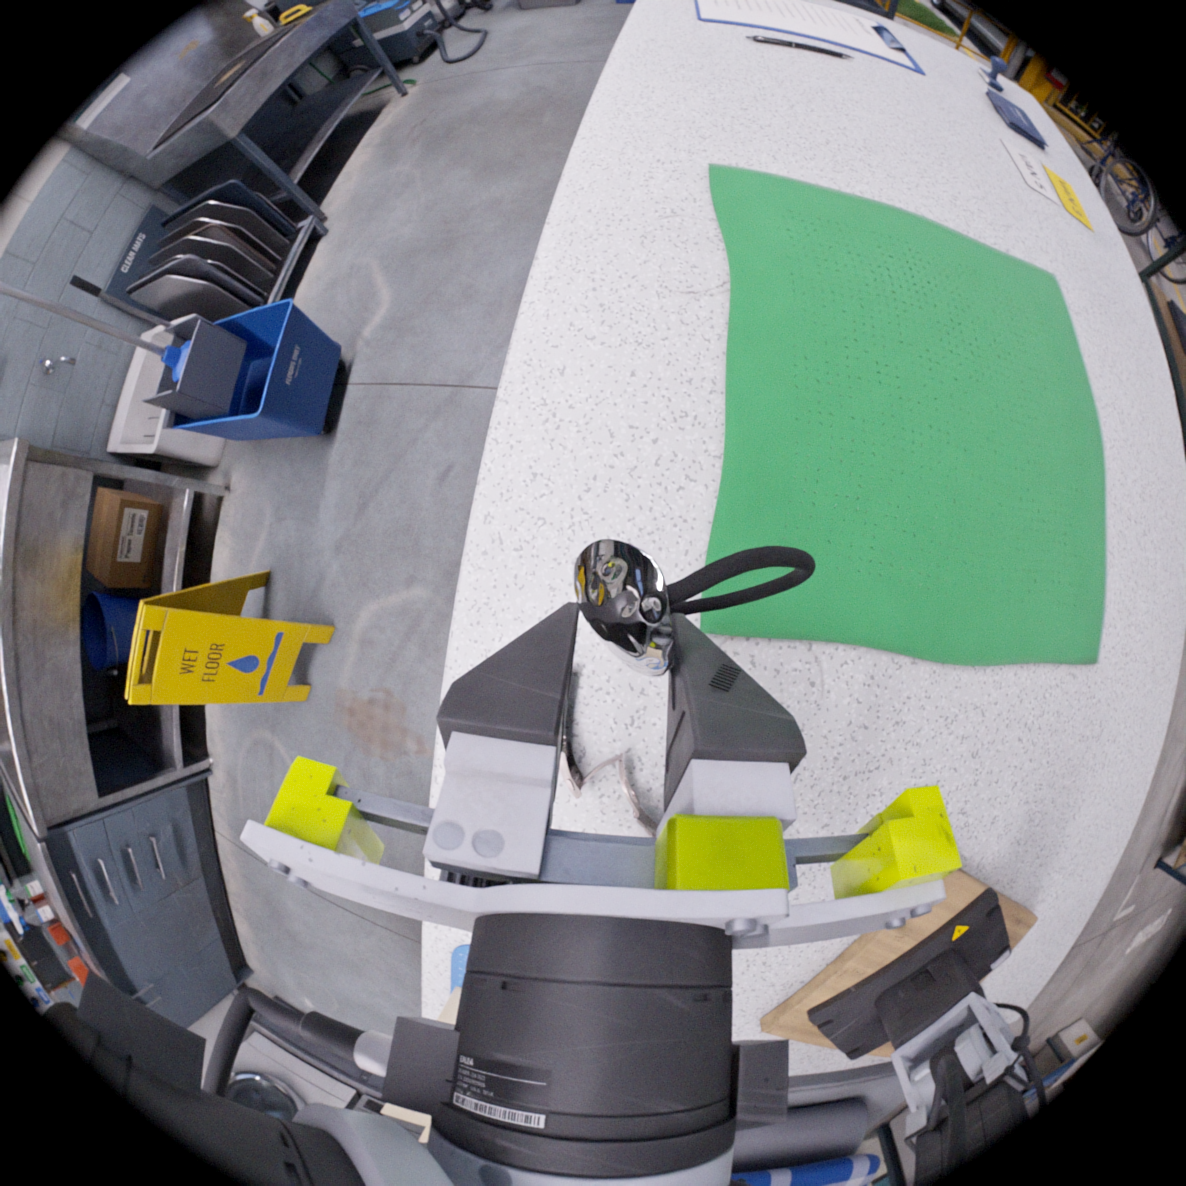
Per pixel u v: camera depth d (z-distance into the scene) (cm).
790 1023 24.4
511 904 6.9
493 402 121.1
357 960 130.3
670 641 10.9
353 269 129.4
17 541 53.0
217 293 105.8
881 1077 25.6
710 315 27.4
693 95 27.2
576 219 28.7
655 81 27.7
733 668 12.1
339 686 128.1
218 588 104.1
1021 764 23.8
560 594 28.8
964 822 24.5
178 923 103.6
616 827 28.3
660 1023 5.0
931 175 23.9
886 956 23.4
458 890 7.6
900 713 25.7
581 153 28.7
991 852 23.9
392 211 127.9
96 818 78.0
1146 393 20.1
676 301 27.8
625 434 28.3
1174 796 73.7
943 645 24.8
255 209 101.7
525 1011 5.3
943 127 22.9
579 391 28.7
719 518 27.0
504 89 122.8
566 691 11.2
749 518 26.7
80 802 71.0
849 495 25.8
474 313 122.3
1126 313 19.8
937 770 25.1
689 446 27.7
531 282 29.2
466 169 123.9
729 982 6.3
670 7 27.0
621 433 28.3
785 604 26.4
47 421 79.2
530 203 120.2
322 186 134.4
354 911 129.4
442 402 123.3
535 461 29.1
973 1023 14.9
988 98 20.1
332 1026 5.8
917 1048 15.7
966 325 24.1
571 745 28.7
